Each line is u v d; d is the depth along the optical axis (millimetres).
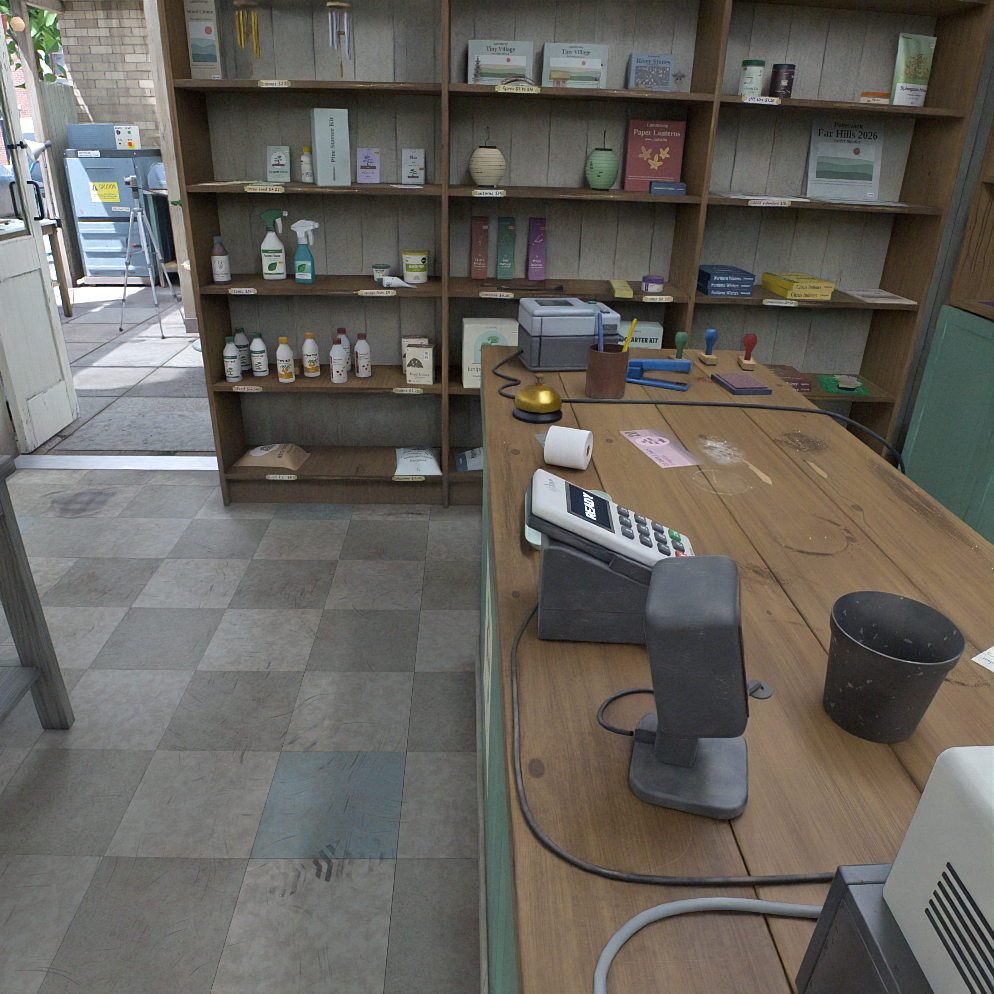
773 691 642
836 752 577
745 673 472
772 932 441
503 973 779
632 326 1321
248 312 2938
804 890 466
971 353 2492
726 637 456
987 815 280
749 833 506
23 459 3317
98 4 6694
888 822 515
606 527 660
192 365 4749
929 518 954
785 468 1094
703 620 456
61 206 6819
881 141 2715
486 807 1382
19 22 5865
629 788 541
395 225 2814
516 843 495
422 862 1520
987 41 2318
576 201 2799
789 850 494
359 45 2545
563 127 2684
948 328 2616
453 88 2344
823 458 1134
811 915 445
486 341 2726
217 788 1676
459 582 2499
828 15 2545
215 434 2827
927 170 2638
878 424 2982
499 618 732
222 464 2882
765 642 706
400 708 1938
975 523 2467
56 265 5755
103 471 3231
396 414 3147
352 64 2570
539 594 713
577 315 1467
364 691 1993
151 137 7226
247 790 1675
